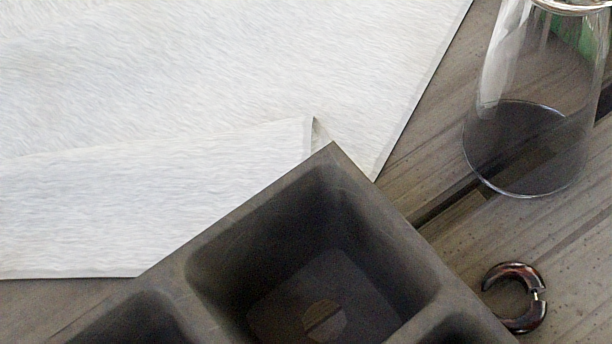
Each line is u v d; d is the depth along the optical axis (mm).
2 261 370
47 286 366
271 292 366
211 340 296
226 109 418
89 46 408
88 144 404
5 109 413
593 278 377
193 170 388
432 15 456
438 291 310
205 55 432
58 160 380
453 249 382
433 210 399
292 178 333
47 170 378
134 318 314
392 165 405
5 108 414
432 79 435
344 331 358
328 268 374
